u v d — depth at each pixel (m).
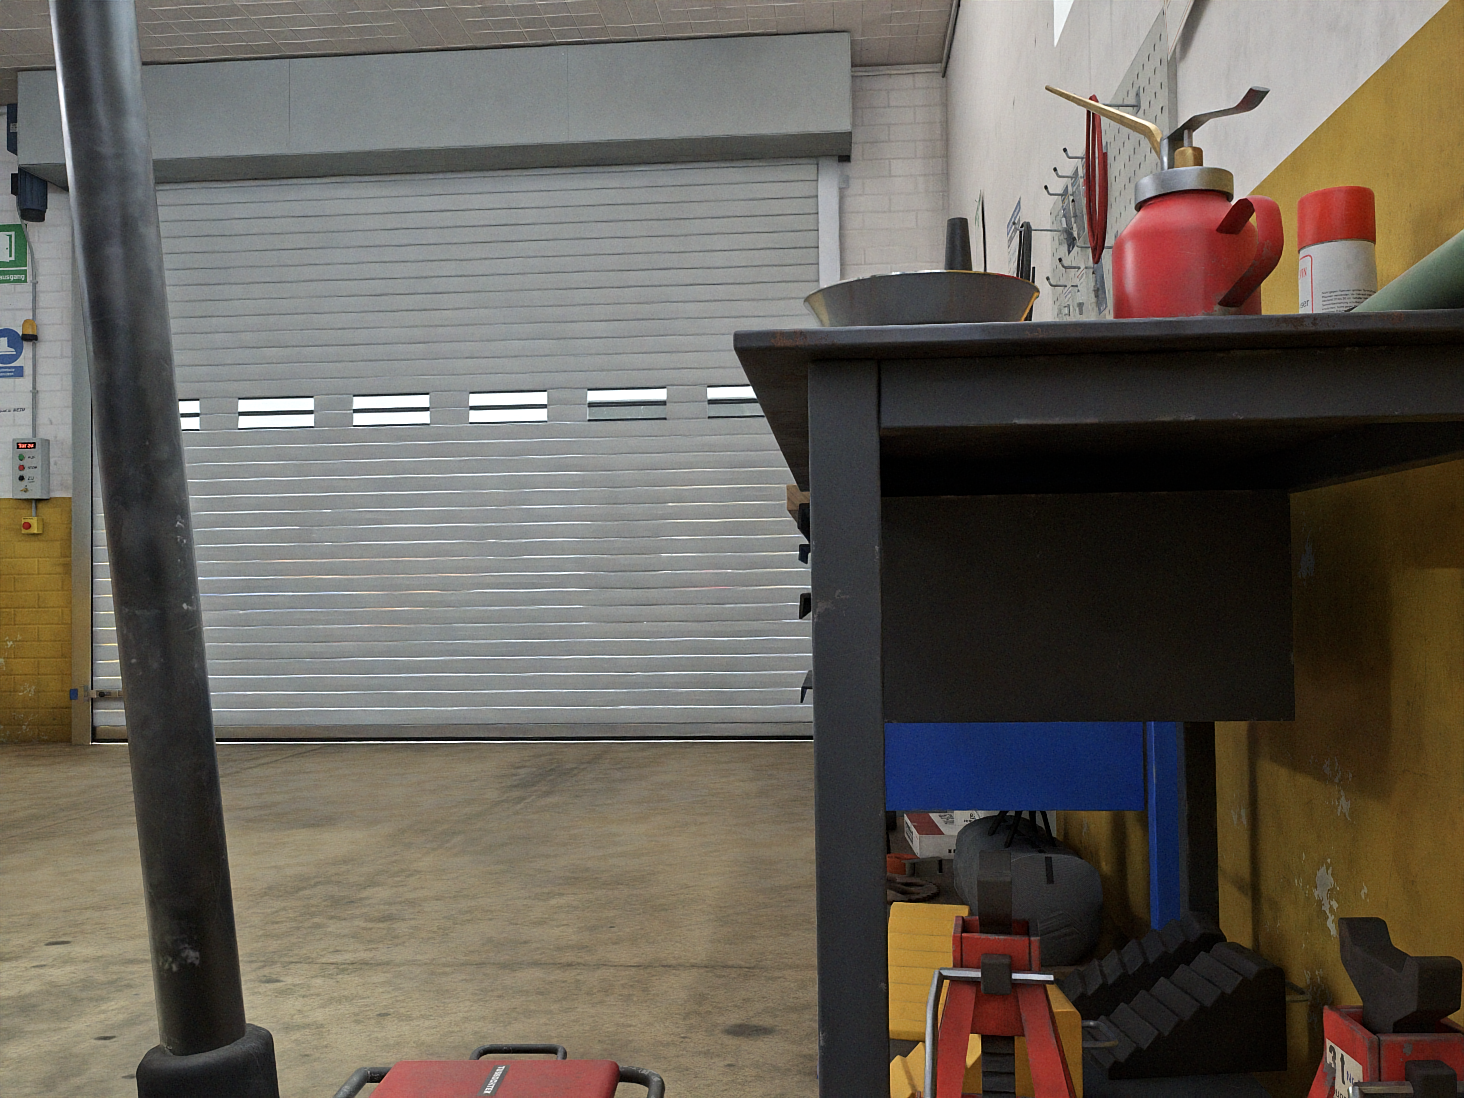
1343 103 1.315
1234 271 0.706
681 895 3.017
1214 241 0.704
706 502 6.035
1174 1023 1.363
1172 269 0.709
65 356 6.373
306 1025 2.148
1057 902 1.895
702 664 6.013
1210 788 1.630
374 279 6.191
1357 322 0.669
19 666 6.354
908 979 1.548
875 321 0.766
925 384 0.721
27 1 5.303
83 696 6.180
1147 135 0.774
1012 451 1.248
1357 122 1.280
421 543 6.138
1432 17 1.116
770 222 6.038
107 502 0.473
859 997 0.710
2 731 6.353
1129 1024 1.412
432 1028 2.125
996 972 1.011
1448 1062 0.790
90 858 3.533
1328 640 1.378
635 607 6.048
